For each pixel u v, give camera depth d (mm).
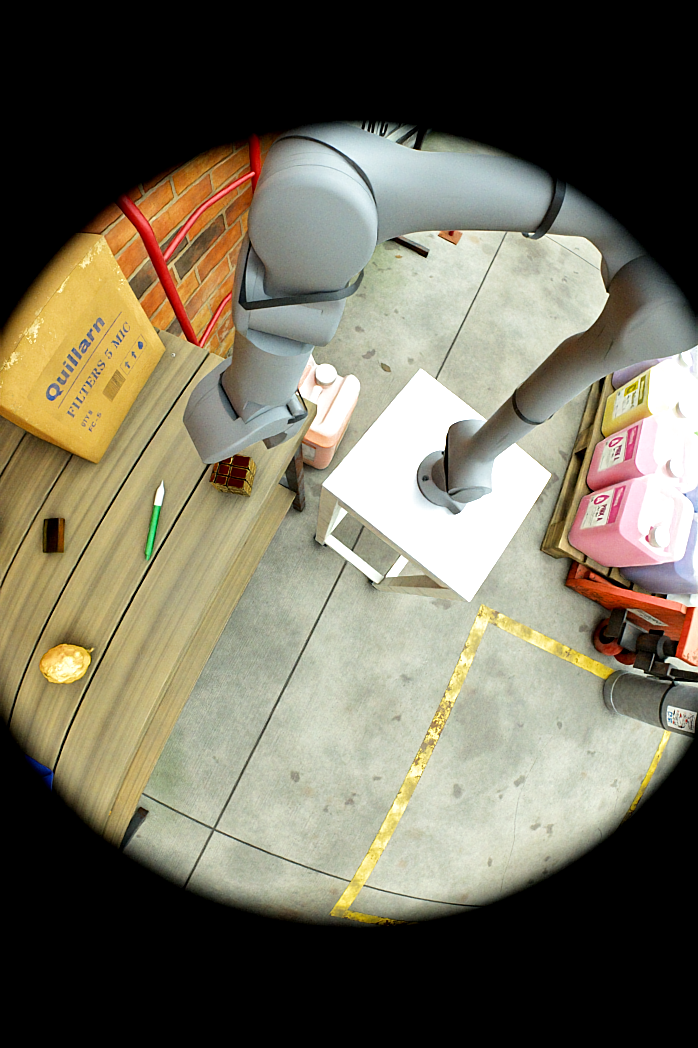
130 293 491
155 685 549
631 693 1374
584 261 1983
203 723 1309
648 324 184
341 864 1274
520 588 1559
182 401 632
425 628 1477
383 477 624
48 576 553
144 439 612
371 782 1348
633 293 180
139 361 585
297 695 1372
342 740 1363
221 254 1037
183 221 811
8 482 566
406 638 1461
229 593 1102
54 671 469
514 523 641
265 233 154
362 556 1494
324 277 181
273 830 1269
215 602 1092
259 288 203
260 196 138
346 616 1446
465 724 1431
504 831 1371
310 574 1455
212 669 1348
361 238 156
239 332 236
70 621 546
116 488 592
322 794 1318
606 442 1491
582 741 1479
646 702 1283
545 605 1561
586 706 1508
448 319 1748
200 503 606
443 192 145
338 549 1278
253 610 1404
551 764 1445
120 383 563
